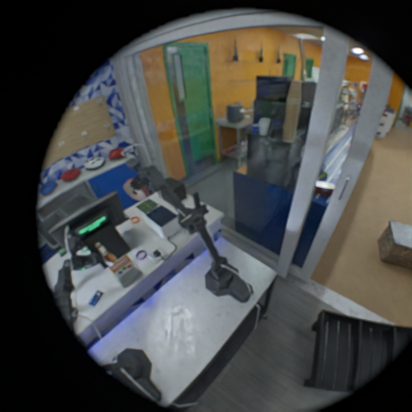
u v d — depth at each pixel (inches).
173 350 30.30
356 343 46.20
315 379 38.74
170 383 26.17
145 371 26.91
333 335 50.08
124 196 87.03
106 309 31.08
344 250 85.65
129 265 33.17
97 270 37.19
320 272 76.93
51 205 68.61
